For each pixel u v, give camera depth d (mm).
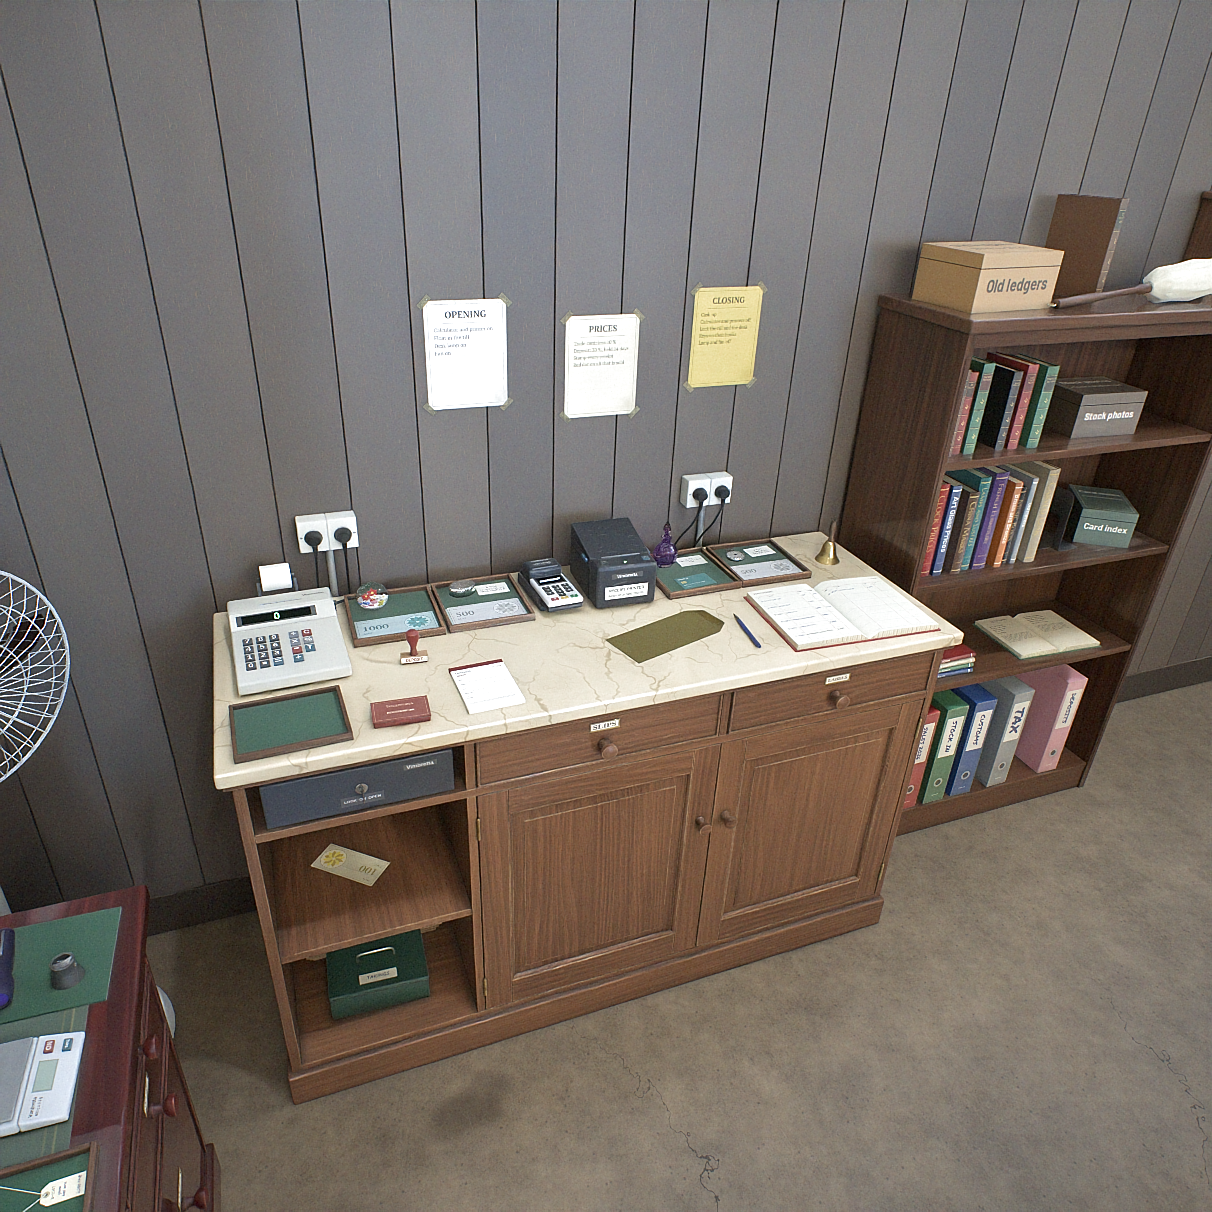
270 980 2126
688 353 2010
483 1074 1937
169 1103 1305
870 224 2023
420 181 1651
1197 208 2341
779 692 1817
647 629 1863
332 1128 1823
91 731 1922
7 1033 1163
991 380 2003
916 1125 1872
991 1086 1955
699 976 2163
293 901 1795
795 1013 2098
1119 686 2668
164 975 2127
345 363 1754
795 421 2200
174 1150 1420
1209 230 2324
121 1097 1094
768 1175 1772
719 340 2020
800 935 2237
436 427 1881
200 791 2087
